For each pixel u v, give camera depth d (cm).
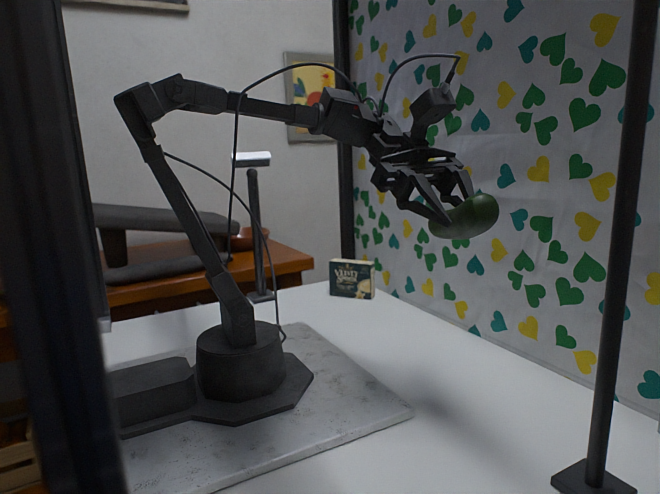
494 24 73.5
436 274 95.6
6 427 131.4
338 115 65.0
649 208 56.8
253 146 178.4
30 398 17.9
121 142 155.3
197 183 170.5
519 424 60.2
